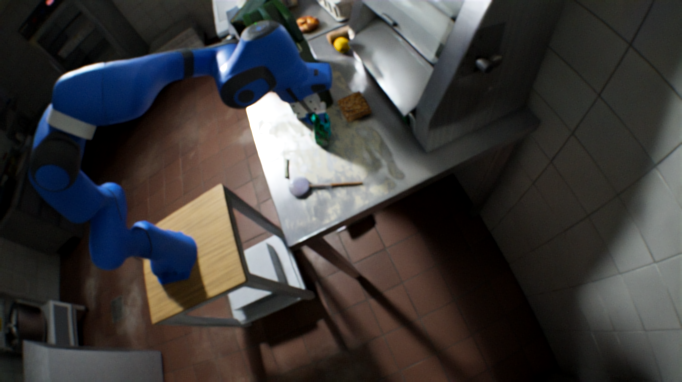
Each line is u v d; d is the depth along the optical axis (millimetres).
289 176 765
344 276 1490
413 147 723
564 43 466
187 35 2338
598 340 700
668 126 295
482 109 627
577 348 853
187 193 1953
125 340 1583
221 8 1546
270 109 886
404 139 737
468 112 615
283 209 729
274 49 438
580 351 833
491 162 1099
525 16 394
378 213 1590
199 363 1435
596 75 425
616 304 583
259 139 843
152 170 2164
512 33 426
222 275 832
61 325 1382
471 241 1419
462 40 434
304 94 551
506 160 873
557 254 855
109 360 1066
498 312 1249
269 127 854
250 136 2024
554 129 647
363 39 742
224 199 942
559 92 563
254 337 1445
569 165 644
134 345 1554
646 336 458
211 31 2797
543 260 968
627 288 527
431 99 559
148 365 1333
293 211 721
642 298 469
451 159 688
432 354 1244
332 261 1001
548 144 700
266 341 1427
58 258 2086
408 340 1296
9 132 1658
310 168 760
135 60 360
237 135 2061
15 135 1751
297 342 1395
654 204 385
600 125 477
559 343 1002
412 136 736
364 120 788
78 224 2101
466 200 1510
